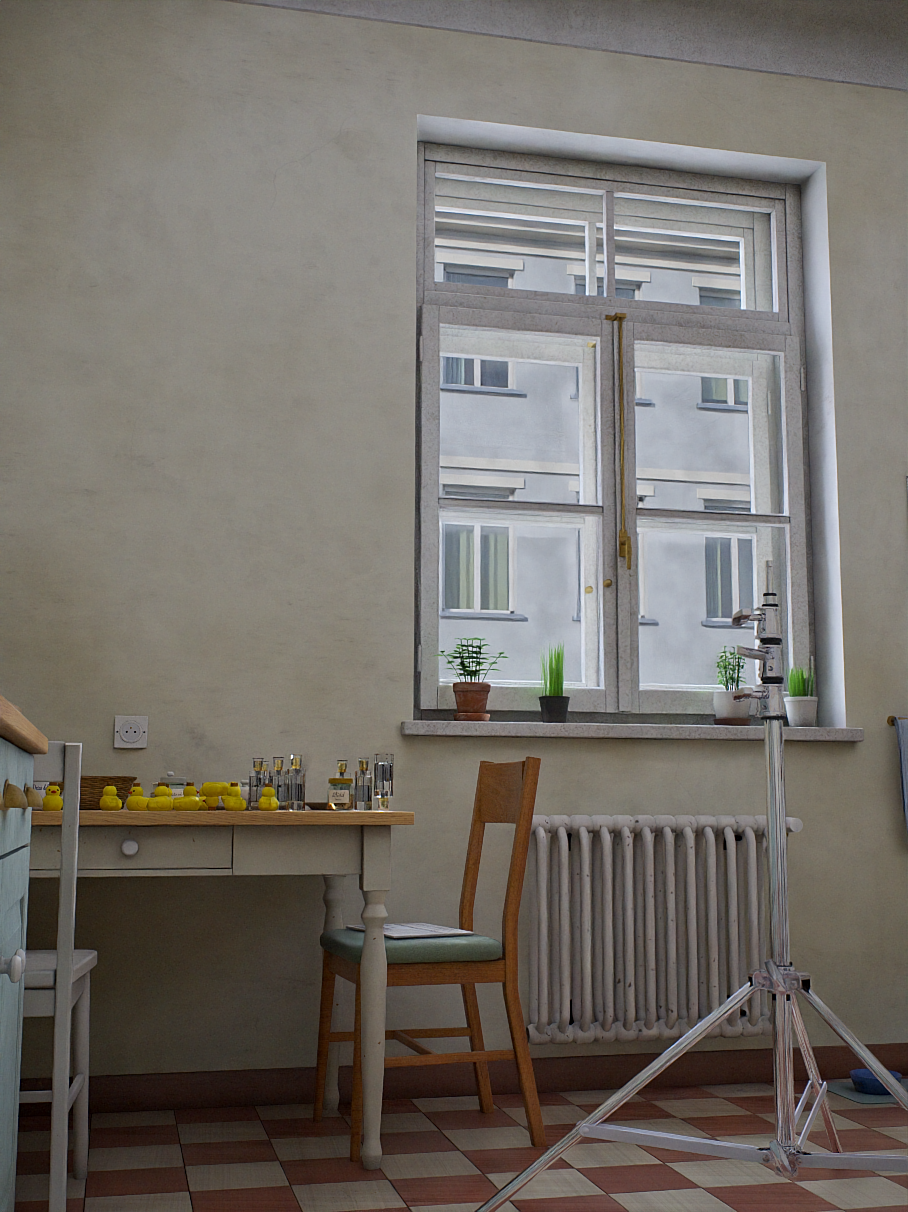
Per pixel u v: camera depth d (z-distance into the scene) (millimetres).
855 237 4340
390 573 3853
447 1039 3720
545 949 3653
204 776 3664
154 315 3796
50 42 3830
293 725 3736
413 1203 2709
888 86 4434
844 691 4126
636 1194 2775
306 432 3851
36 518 3652
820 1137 3255
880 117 4420
